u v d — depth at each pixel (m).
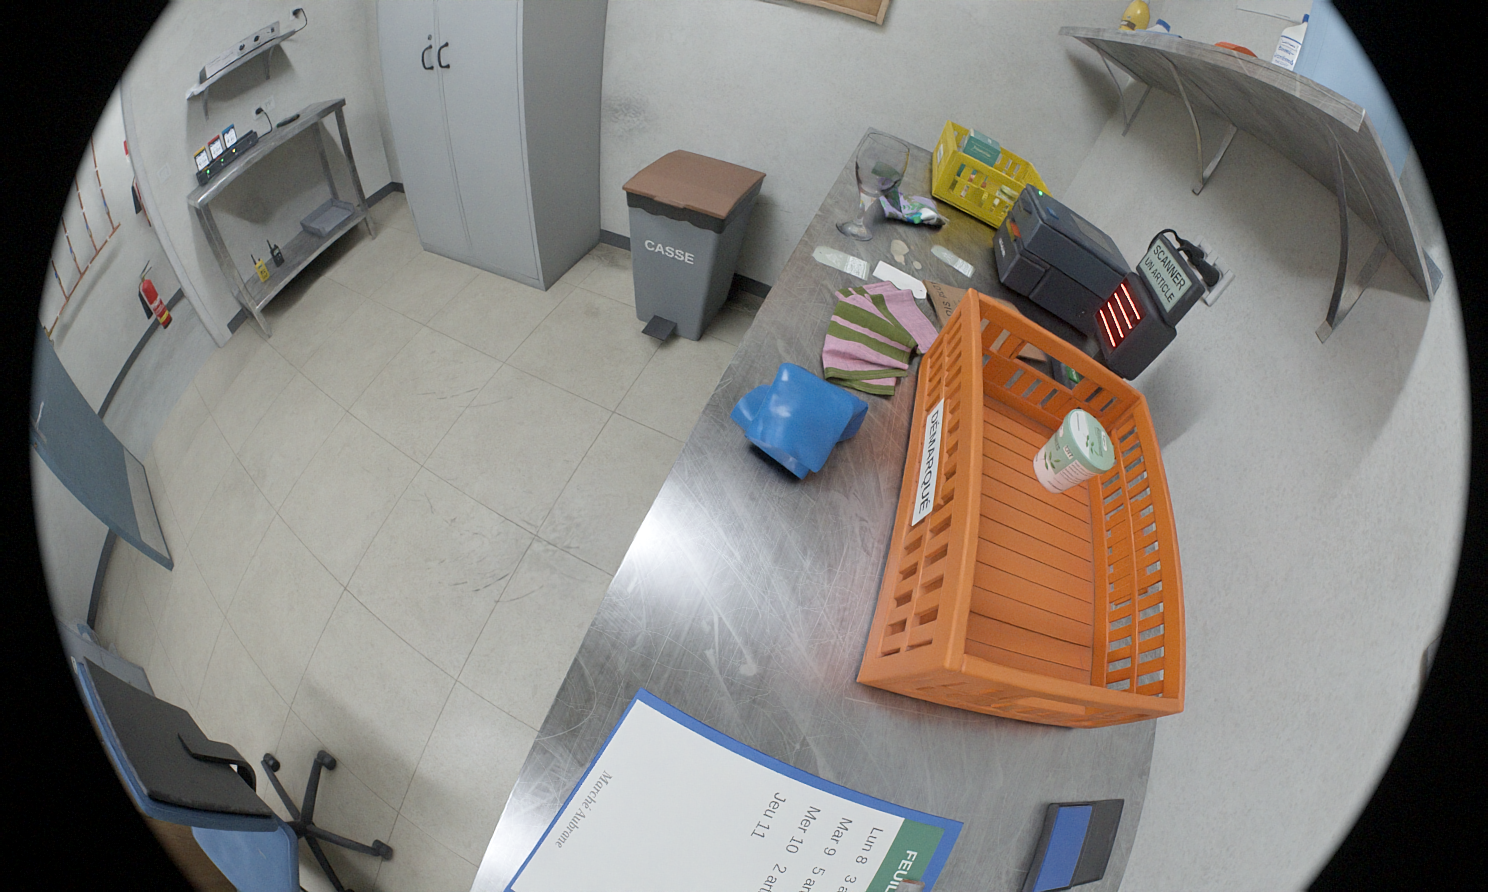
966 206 0.907
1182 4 0.343
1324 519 0.178
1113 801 0.261
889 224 0.779
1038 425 0.534
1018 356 0.625
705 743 0.283
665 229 1.332
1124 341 0.474
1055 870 0.212
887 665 0.288
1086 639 0.369
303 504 1.013
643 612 0.335
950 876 0.229
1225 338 0.415
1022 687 0.216
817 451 0.416
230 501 0.885
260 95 0.724
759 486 0.420
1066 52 0.753
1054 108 0.914
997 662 0.345
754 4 0.987
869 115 1.194
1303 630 0.161
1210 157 0.425
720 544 0.381
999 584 0.392
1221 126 0.369
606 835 0.225
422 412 1.323
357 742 0.699
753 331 0.533
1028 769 0.293
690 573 0.362
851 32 0.985
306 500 1.025
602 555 1.214
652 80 1.295
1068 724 0.299
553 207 1.508
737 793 0.264
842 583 0.381
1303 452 0.233
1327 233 0.167
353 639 0.865
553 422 1.417
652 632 0.328
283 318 1.380
